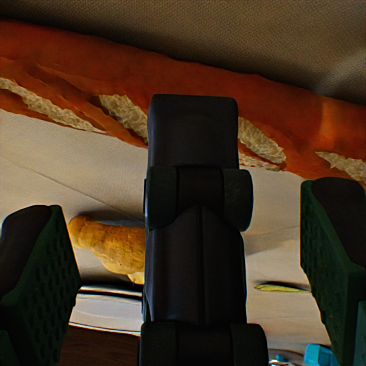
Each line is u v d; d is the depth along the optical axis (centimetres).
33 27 17.1
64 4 17.0
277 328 66.6
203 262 11.3
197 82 17.9
